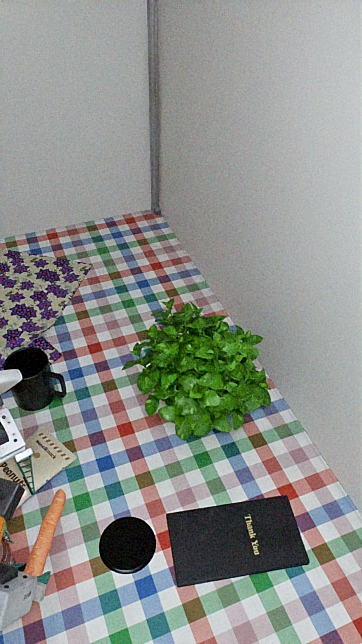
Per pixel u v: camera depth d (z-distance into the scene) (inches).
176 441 41.41
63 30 48.45
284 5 30.94
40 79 50.54
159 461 40.10
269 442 41.52
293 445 41.37
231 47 38.09
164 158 58.39
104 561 34.47
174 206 59.28
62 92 52.13
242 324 49.15
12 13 46.04
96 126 55.78
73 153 56.84
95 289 54.40
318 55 29.17
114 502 37.64
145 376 38.29
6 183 56.26
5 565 26.55
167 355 35.66
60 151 56.14
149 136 58.88
